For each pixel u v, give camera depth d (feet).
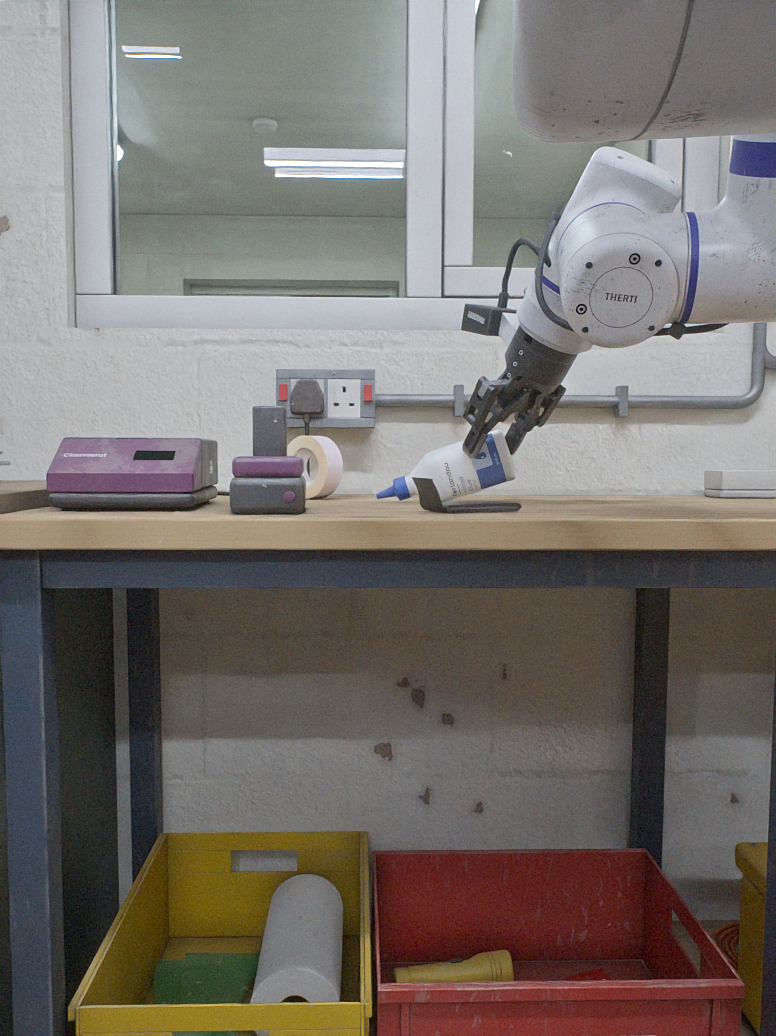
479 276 4.217
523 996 2.922
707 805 4.363
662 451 4.212
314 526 2.538
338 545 2.544
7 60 3.982
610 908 3.952
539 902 3.941
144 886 3.669
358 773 4.300
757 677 4.316
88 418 4.123
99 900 3.974
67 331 4.087
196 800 4.288
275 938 3.575
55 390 4.108
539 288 2.784
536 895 3.937
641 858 3.937
